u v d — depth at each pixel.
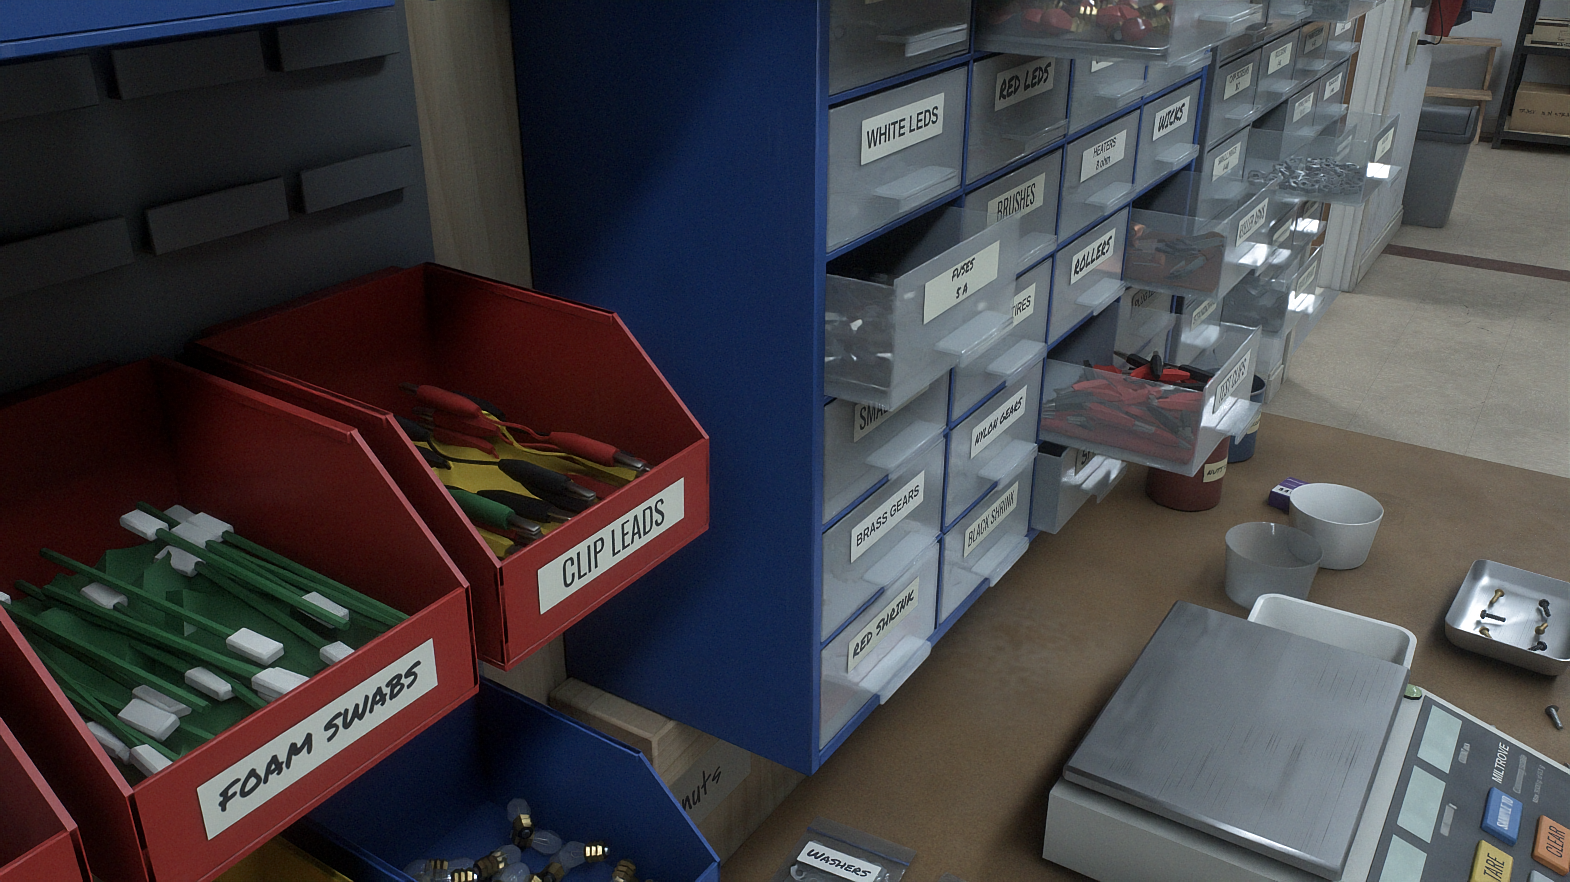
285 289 0.462
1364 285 4.776
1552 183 6.145
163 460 0.424
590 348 0.468
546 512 0.425
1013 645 1.089
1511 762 0.883
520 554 0.382
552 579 0.398
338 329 0.472
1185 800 0.794
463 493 0.412
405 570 0.377
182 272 0.426
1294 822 0.777
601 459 0.444
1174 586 1.174
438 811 0.584
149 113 0.404
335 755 0.338
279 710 0.318
